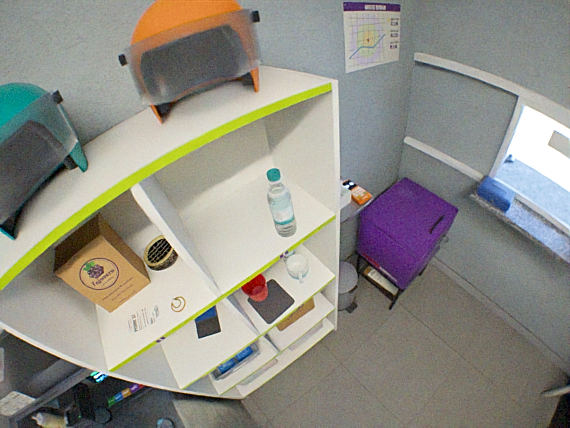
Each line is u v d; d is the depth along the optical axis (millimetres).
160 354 788
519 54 675
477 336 1441
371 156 1388
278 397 1372
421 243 1169
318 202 781
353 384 1390
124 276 545
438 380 1296
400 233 1229
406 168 1683
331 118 513
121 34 377
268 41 640
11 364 323
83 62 351
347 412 1258
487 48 786
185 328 907
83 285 456
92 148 418
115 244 518
